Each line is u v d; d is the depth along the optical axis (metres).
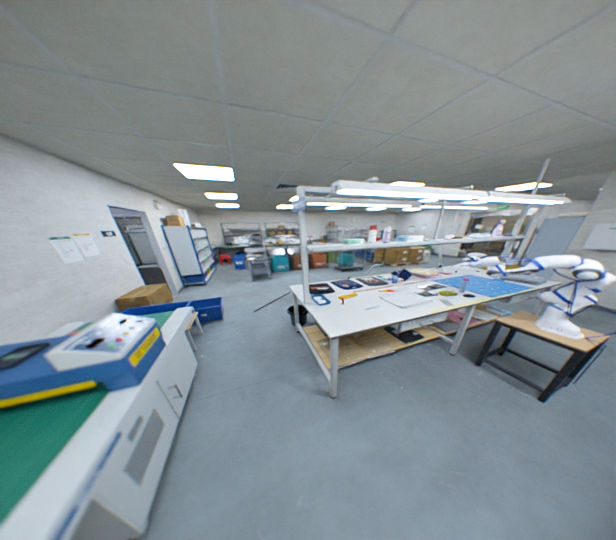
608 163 2.139
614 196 2.477
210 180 2.582
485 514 0.831
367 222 9.291
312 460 1.035
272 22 0.608
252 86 0.881
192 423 1.243
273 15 0.588
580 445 1.082
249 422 1.243
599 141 1.551
